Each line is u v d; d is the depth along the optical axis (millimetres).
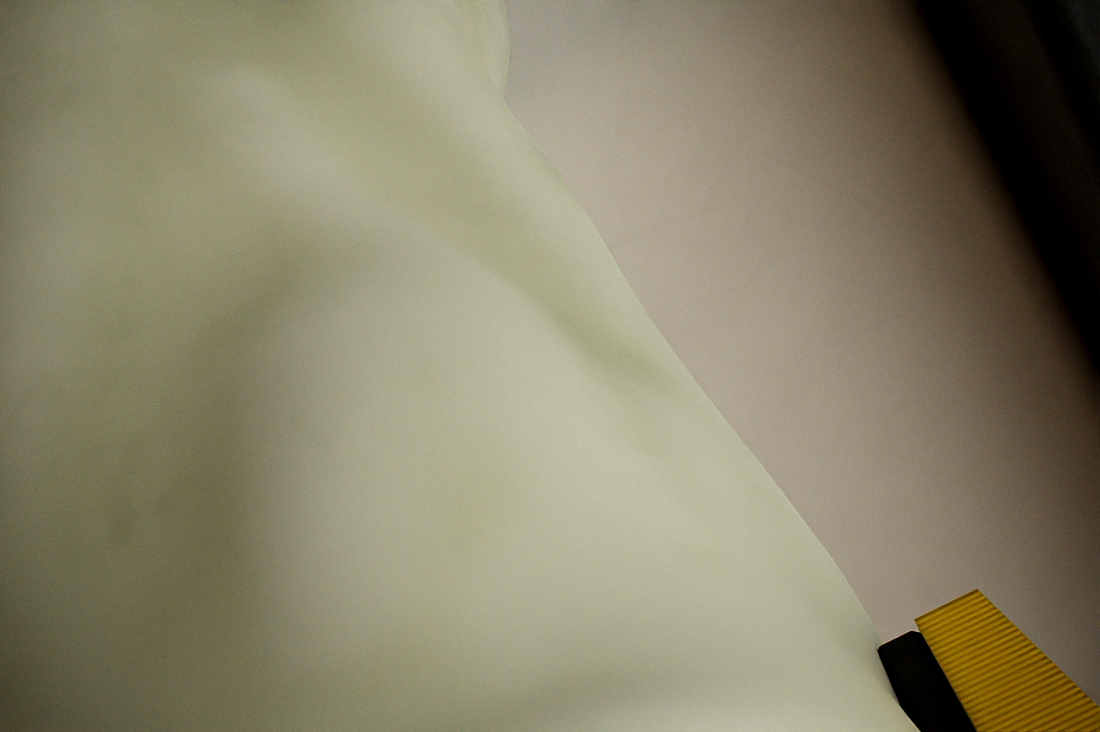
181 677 83
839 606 93
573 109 191
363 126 115
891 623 232
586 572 84
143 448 94
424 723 77
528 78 188
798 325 209
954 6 190
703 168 197
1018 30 174
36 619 91
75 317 101
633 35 189
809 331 210
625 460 89
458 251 103
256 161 109
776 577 89
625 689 78
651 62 190
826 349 211
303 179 108
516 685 78
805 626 86
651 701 77
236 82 116
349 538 84
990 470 225
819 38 194
